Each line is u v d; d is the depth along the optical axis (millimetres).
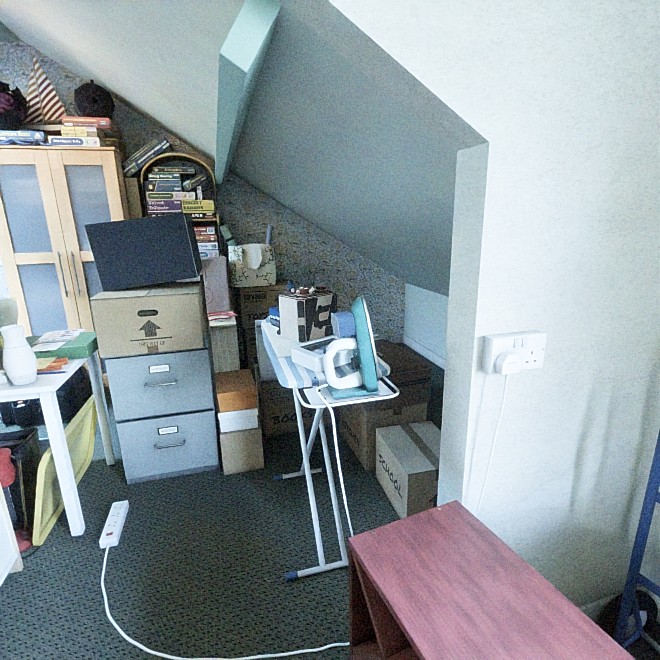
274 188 3026
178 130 2916
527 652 659
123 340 1897
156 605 1457
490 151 844
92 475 2210
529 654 656
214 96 1614
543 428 1083
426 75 771
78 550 1708
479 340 957
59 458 1668
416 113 890
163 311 1909
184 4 1004
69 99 3089
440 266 2372
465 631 695
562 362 1042
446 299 3477
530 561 1205
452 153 974
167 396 2043
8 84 2677
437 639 683
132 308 1871
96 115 2792
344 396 1133
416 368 2096
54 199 2792
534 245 930
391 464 1897
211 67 1321
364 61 810
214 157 3208
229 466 2178
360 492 2028
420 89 796
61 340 1912
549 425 1086
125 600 1479
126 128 3232
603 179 934
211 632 1358
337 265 3975
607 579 1329
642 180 964
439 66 773
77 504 1753
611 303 1035
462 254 968
